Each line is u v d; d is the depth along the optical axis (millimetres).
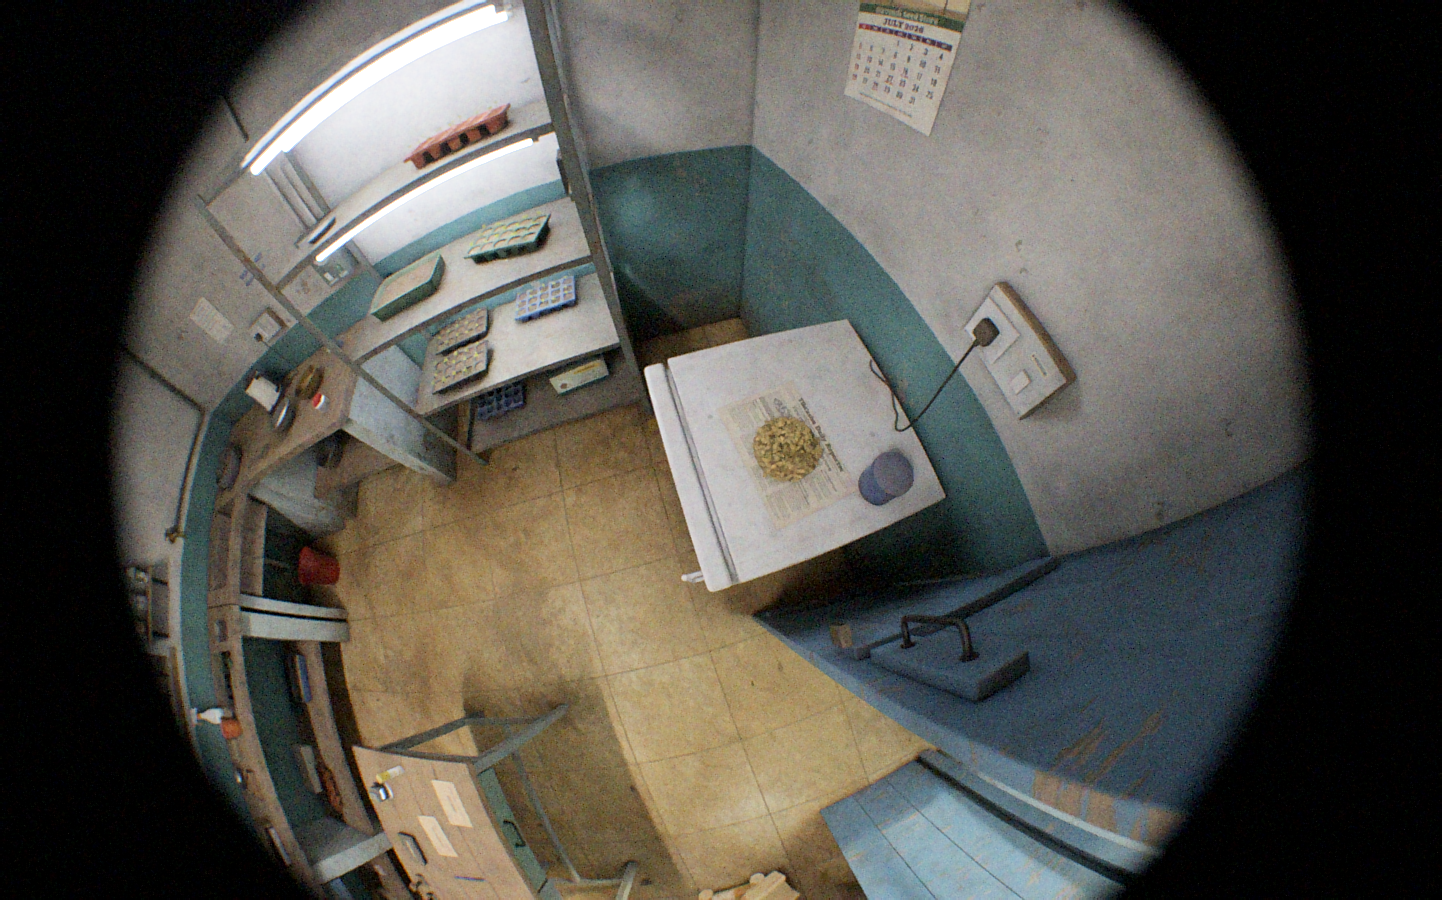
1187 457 169
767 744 1127
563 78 606
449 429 1634
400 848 293
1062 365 342
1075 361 334
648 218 1249
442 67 412
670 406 794
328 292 805
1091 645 137
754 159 1077
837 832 768
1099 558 303
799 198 928
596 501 1567
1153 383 210
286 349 834
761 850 876
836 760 1075
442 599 1341
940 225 498
